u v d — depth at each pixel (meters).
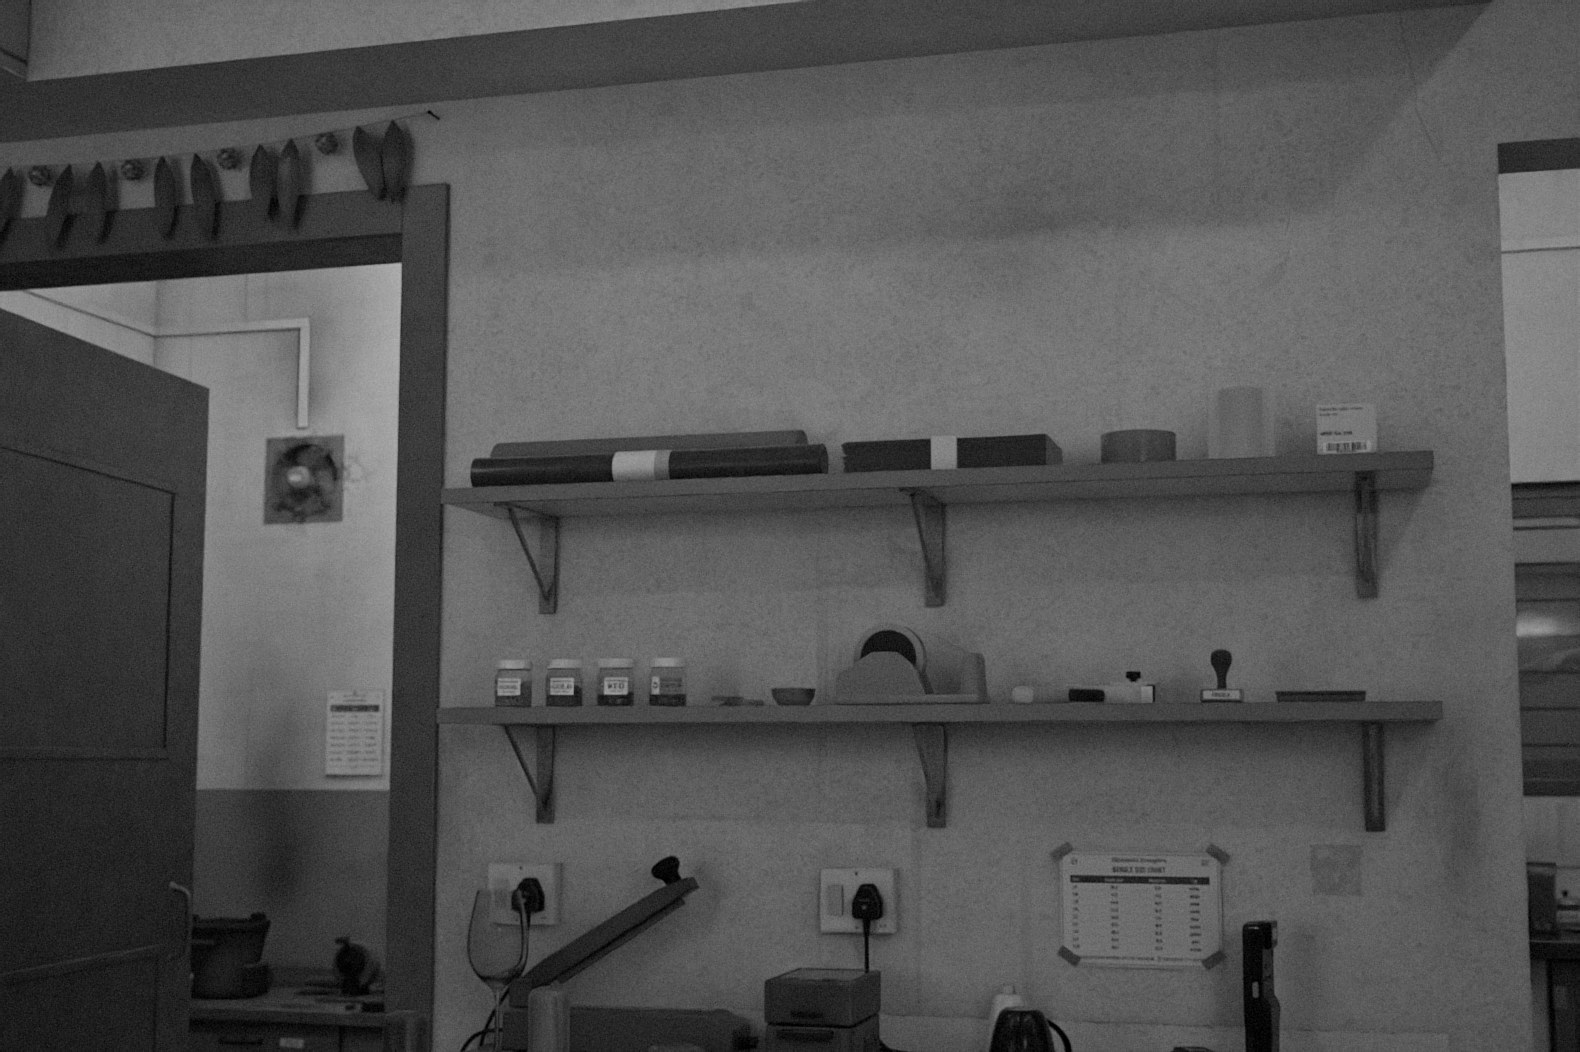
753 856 2.820
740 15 2.722
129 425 4.117
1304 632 2.652
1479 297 2.638
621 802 2.881
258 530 6.980
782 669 2.838
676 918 2.841
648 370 2.942
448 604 2.987
